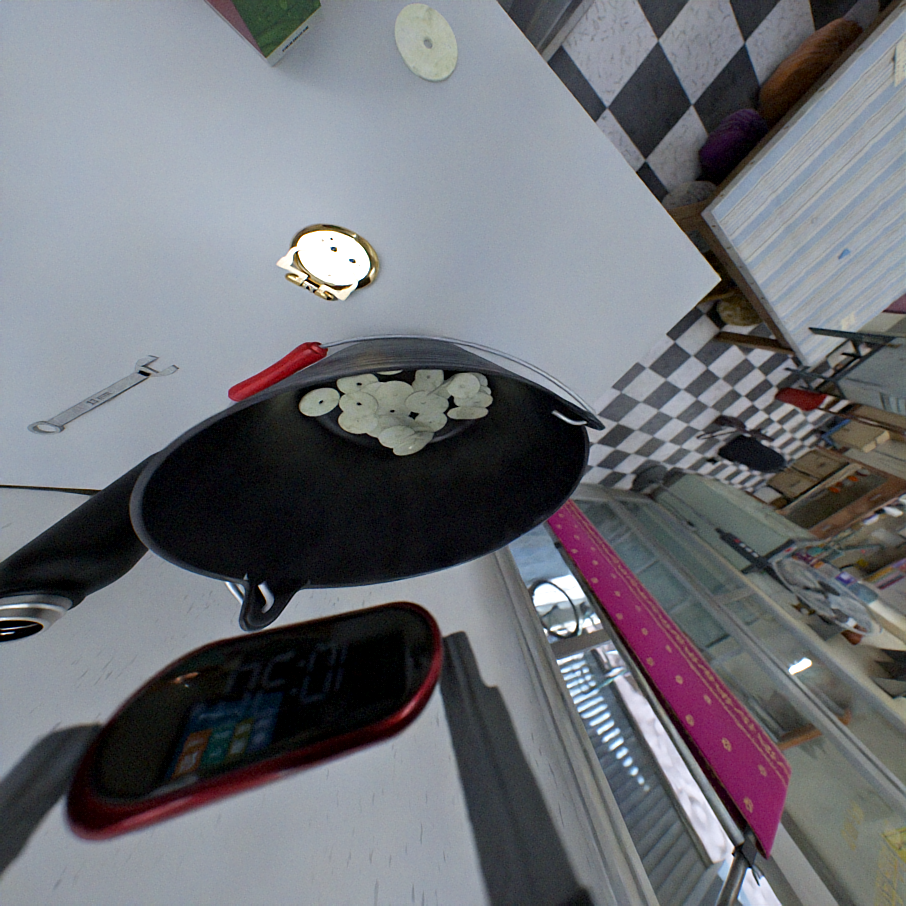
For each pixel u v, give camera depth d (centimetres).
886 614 255.8
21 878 15.0
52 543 20.4
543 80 24.6
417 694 8.9
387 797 22.3
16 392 25.4
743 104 97.1
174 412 30.5
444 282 31.6
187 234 23.1
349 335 31.7
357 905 18.2
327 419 36.2
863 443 278.6
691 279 42.7
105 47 17.4
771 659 124.7
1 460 28.0
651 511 247.9
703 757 57.7
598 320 41.5
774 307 97.5
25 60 16.9
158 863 16.9
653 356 156.7
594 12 73.0
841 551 324.3
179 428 31.6
